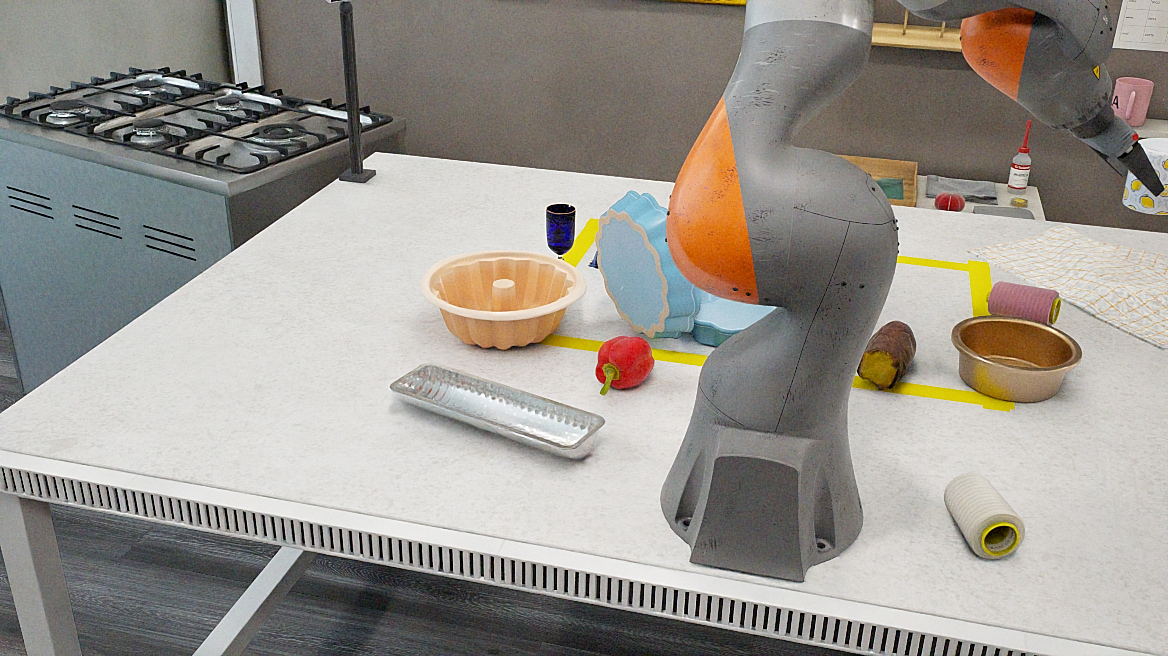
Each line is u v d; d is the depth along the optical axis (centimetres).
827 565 129.3
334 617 254.2
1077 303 192.5
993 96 276.7
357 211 227.5
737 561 126.9
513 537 132.8
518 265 186.8
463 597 261.1
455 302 182.8
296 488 140.8
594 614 256.8
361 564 271.1
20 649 243.1
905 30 269.3
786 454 122.1
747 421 125.3
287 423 154.5
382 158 258.1
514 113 310.3
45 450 147.3
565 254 209.7
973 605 123.6
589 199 236.6
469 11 301.6
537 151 313.2
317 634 249.1
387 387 163.9
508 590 263.6
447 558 132.5
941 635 119.7
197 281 195.7
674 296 166.9
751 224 116.0
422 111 317.0
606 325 183.5
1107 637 119.5
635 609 128.5
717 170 118.2
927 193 271.9
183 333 178.0
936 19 136.2
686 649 247.2
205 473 143.4
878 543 133.2
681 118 298.9
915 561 130.3
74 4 420.9
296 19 315.2
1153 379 170.8
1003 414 160.6
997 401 163.8
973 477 135.3
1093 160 276.9
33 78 405.5
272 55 321.7
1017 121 277.7
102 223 293.0
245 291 192.4
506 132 313.2
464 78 309.8
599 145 307.9
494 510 137.5
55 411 156.1
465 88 310.9
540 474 144.7
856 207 115.6
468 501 139.1
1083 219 283.4
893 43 268.7
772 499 122.4
